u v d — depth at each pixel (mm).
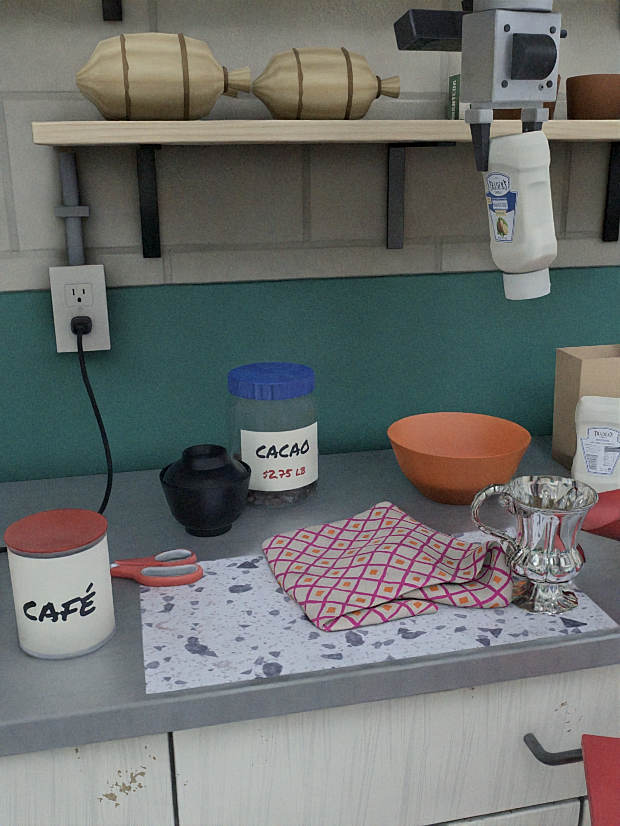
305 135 903
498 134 949
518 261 759
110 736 722
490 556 897
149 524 1066
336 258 1227
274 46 1125
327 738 797
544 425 1384
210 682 745
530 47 701
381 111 1180
